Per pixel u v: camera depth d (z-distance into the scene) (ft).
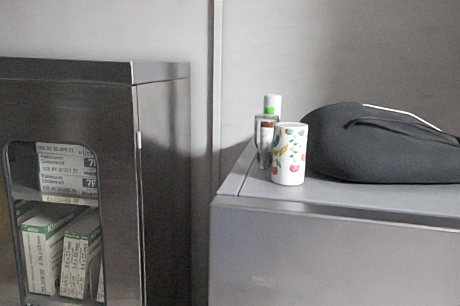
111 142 2.929
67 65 2.828
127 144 2.906
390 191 2.511
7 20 4.476
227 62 4.092
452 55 3.664
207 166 4.460
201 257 4.805
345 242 2.124
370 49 3.783
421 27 3.652
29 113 3.003
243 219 2.212
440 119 3.829
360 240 2.103
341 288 2.202
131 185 2.994
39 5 4.351
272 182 2.628
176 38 4.135
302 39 3.881
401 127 3.017
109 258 3.221
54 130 2.999
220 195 2.368
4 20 4.484
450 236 2.001
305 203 2.275
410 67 3.757
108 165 2.988
